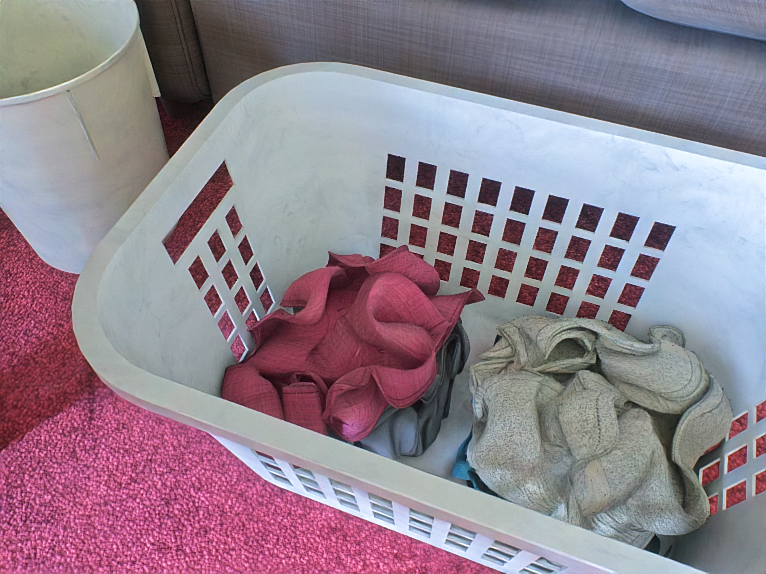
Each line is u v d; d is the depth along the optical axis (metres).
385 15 0.682
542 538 0.359
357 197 0.719
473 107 0.599
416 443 0.630
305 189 0.706
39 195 0.687
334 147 0.680
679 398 0.576
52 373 0.727
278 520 0.629
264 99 0.620
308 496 0.630
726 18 0.569
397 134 0.648
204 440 0.679
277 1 0.716
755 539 0.498
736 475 0.558
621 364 0.597
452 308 0.663
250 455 0.546
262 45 0.770
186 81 0.846
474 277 0.814
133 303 0.507
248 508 0.636
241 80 0.825
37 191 0.681
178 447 0.674
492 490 0.579
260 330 0.684
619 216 0.881
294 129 0.657
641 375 0.586
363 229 0.748
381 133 0.654
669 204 0.594
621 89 0.651
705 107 0.634
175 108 0.983
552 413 0.577
